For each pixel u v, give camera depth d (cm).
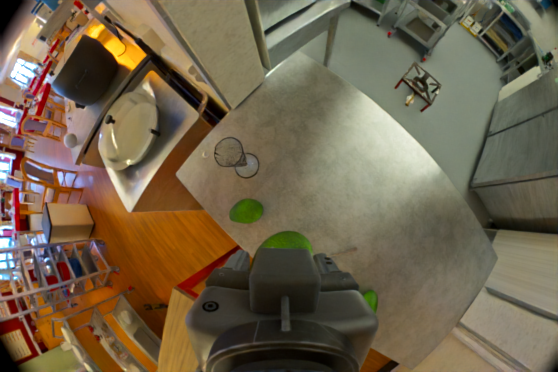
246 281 9.8
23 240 132.2
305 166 42.6
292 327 5.4
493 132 107.1
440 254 38.0
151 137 51.1
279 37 49.2
